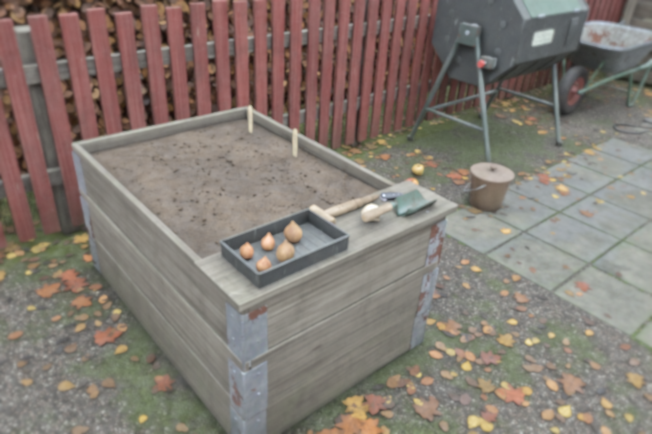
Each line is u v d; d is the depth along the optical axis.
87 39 2.905
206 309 1.527
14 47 2.085
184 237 1.670
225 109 2.825
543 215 3.002
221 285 1.358
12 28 2.055
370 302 1.717
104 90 2.377
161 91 2.552
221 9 2.576
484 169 2.982
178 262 1.587
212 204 1.829
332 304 1.590
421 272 1.851
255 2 2.678
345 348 1.735
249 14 3.409
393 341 1.938
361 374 1.886
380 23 3.311
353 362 1.814
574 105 4.487
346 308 1.647
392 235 1.605
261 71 2.872
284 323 1.478
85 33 2.787
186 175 2.028
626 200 3.211
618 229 2.912
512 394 1.891
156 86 2.526
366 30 3.260
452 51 3.341
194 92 3.449
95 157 2.097
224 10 2.588
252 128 2.461
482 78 3.252
